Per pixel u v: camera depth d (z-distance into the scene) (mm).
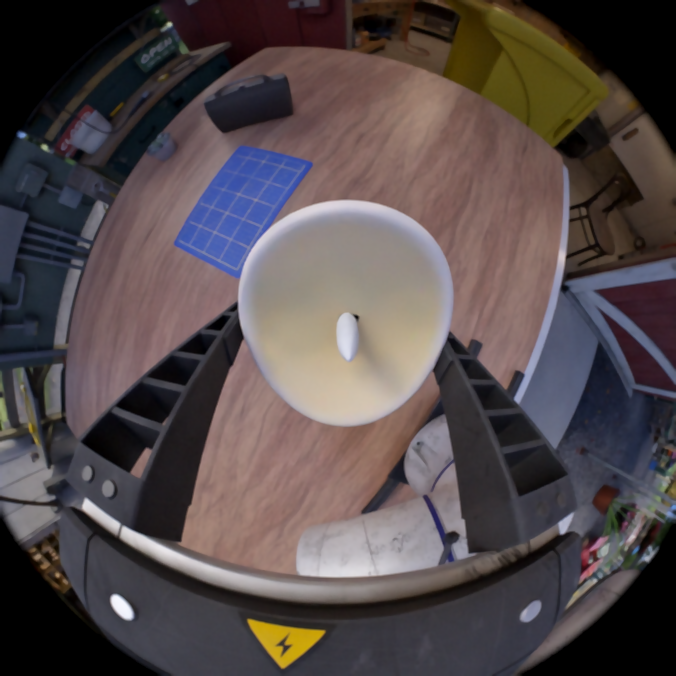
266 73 410
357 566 169
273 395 435
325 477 437
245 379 436
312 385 86
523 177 400
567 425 1256
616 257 1171
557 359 1249
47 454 540
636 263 470
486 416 54
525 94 387
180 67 383
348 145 415
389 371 86
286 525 445
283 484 441
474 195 410
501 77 364
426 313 77
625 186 724
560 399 1255
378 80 402
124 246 440
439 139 407
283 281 71
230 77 414
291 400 84
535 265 409
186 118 424
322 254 65
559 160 386
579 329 1232
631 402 1198
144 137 561
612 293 814
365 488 436
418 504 230
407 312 79
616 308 848
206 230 429
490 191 407
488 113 393
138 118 421
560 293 1233
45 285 554
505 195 406
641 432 1183
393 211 51
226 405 440
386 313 80
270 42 473
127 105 398
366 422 83
